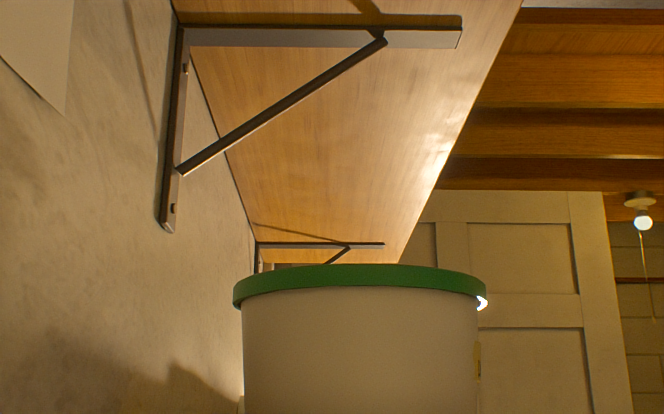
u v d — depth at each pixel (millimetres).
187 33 443
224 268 664
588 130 2415
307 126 591
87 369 276
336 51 472
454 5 420
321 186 741
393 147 636
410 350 296
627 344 3317
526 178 2787
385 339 294
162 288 405
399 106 554
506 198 2155
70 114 255
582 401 1961
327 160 668
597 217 2143
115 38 310
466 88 524
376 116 572
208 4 419
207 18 433
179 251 453
